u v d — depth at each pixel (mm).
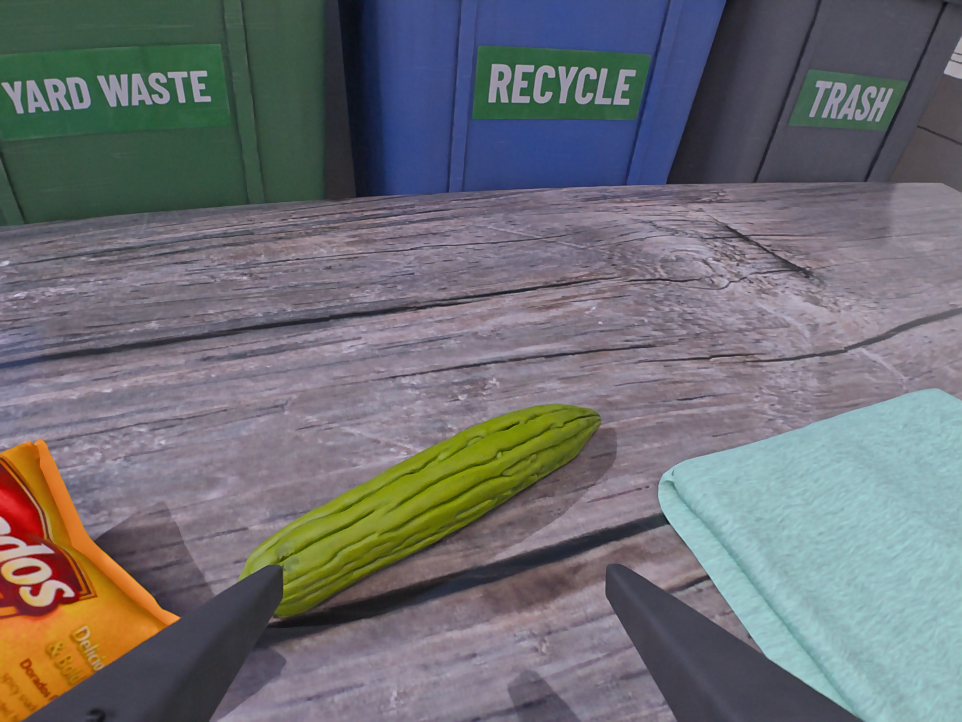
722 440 317
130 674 90
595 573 244
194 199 835
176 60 711
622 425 320
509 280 439
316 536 209
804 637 212
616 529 263
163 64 708
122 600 175
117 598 175
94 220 468
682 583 243
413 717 192
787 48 982
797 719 80
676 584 242
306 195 891
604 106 950
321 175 897
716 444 314
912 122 1193
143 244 440
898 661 208
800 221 598
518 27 825
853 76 1064
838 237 574
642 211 574
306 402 314
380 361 348
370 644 212
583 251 489
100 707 80
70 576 170
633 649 218
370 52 888
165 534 240
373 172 1071
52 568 169
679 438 315
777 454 279
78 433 280
